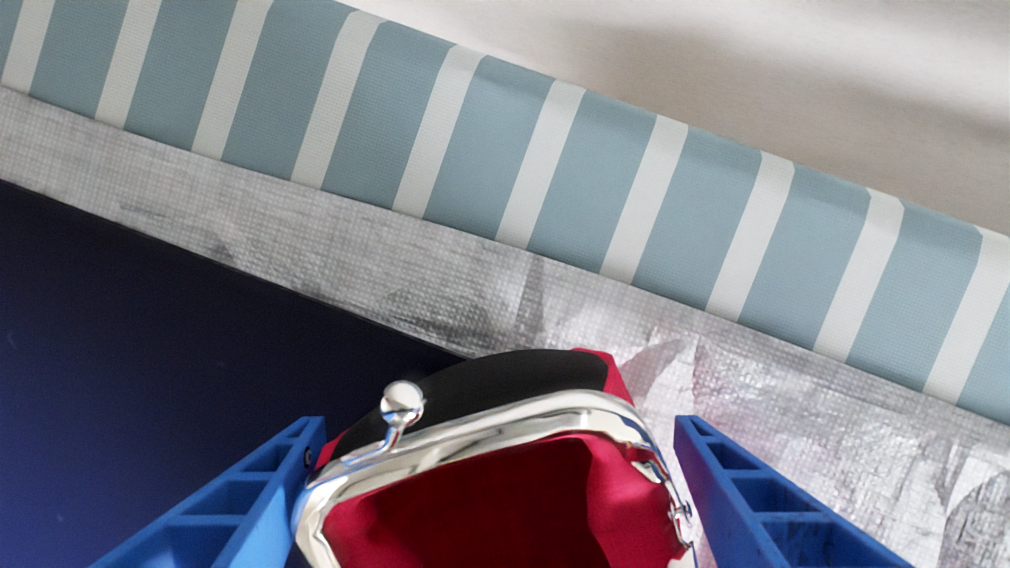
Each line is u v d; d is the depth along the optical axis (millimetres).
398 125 155
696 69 424
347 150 157
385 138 156
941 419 148
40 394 163
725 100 474
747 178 149
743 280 151
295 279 159
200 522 103
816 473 151
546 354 133
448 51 155
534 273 154
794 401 150
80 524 165
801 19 292
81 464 163
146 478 162
